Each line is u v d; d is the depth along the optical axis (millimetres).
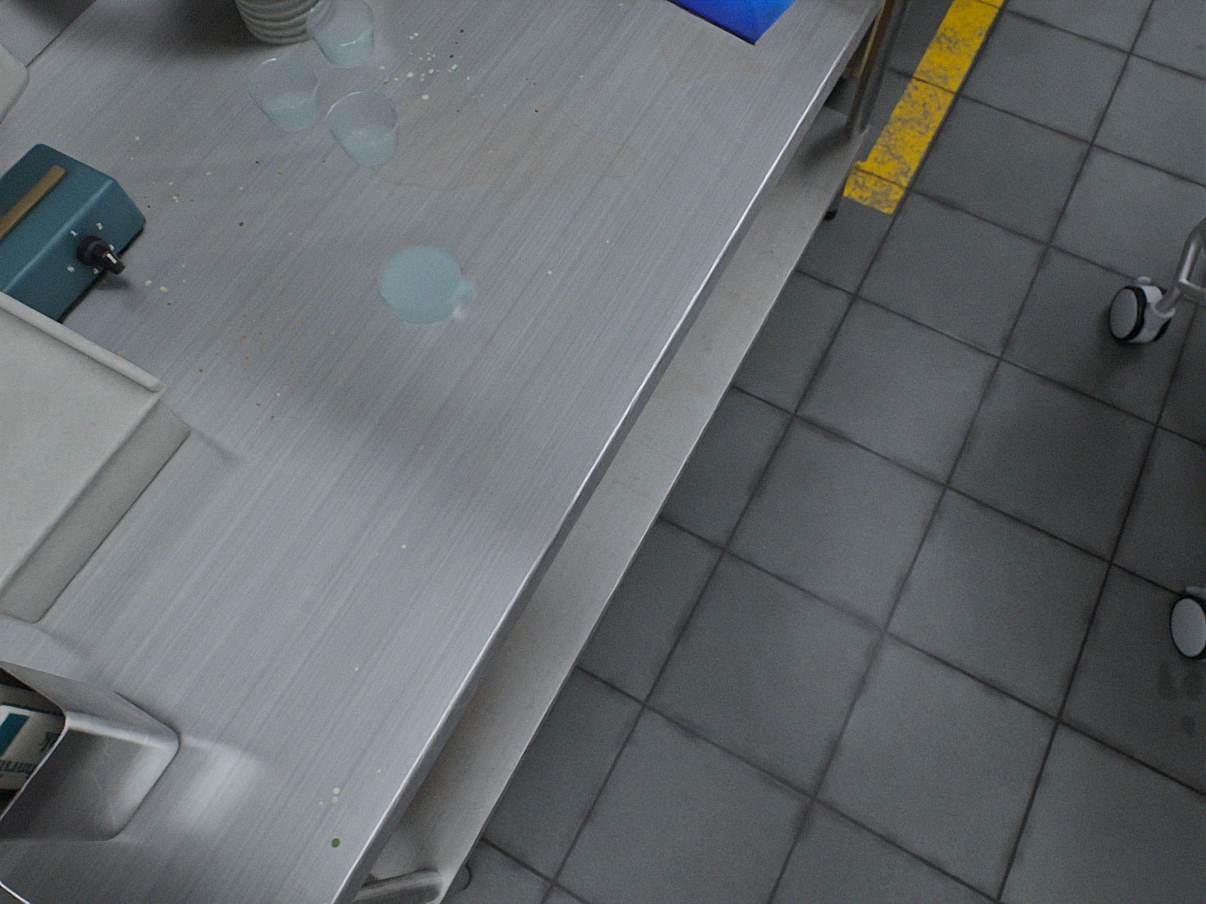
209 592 616
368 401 675
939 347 1693
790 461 1602
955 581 1510
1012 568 1518
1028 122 1912
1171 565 1517
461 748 1182
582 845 1352
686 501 1574
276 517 638
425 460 654
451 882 1119
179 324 704
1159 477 1581
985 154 1879
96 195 680
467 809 1152
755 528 1552
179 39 829
